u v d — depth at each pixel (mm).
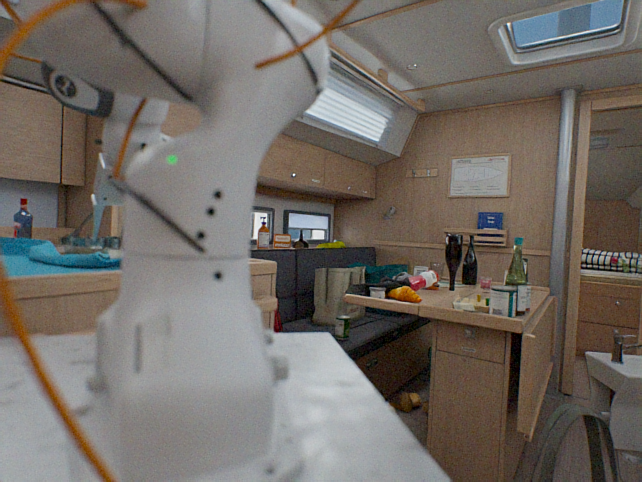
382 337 2195
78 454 262
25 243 1015
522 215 2701
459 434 1470
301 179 2488
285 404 348
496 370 1397
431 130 3069
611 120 2878
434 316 1465
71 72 309
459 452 1470
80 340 534
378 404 378
